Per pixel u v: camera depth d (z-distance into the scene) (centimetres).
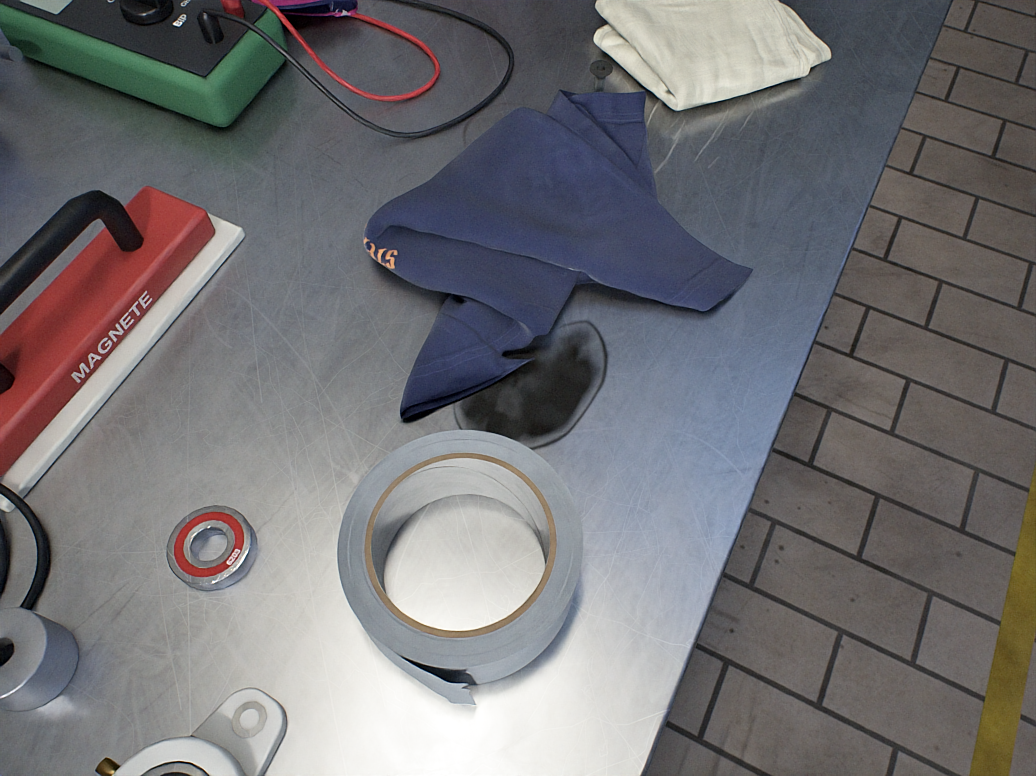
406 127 55.3
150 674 38.2
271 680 38.1
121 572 40.4
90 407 43.9
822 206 52.8
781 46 57.3
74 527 41.5
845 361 153.3
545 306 46.2
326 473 43.1
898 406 148.9
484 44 59.4
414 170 53.5
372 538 37.0
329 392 45.5
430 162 53.8
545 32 60.2
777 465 142.8
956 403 149.5
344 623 39.4
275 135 54.6
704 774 119.1
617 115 55.1
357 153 54.1
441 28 60.1
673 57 55.7
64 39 53.3
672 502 42.8
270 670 38.4
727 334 47.9
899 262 164.7
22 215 50.9
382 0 61.4
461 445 39.1
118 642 38.8
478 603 40.0
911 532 137.5
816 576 133.5
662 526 42.2
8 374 41.5
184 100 53.1
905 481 141.9
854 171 54.3
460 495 42.7
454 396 45.2
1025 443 146.0
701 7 59.0
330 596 40.0
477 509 42.4
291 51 58.5
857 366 152.8
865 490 140.9
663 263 48.6
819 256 50.8
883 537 136.9
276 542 41.3
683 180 53.6
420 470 38.6
